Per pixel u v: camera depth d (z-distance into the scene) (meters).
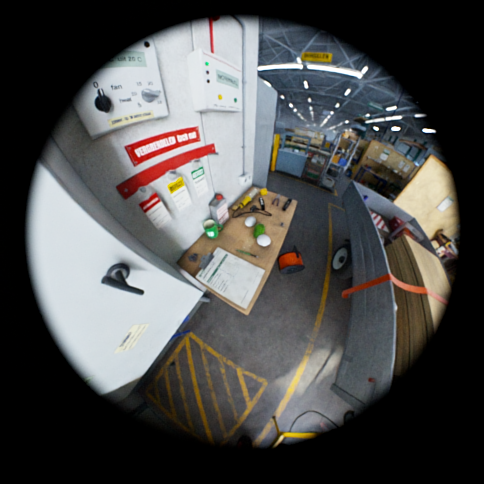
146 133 0.210
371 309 0.417
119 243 0.136
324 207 2.318
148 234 0.368
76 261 0.073
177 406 0.376
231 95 0.299
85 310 0.082
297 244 1.680
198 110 0.277
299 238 1.753
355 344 0.371
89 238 0.089
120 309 0.152
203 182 0.467
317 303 1.114
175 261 0.567
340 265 1.199
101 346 0.098
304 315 1.044
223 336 0.936
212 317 1.063
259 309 1.126
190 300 0.452
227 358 0.787
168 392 0.462
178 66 0.136
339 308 1.029
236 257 0.588
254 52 0.237
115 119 0.109
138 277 0.188
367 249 0.696
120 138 0.159
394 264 0.567
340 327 0.880
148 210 0.298
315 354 0.744
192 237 0.629
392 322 0.243
